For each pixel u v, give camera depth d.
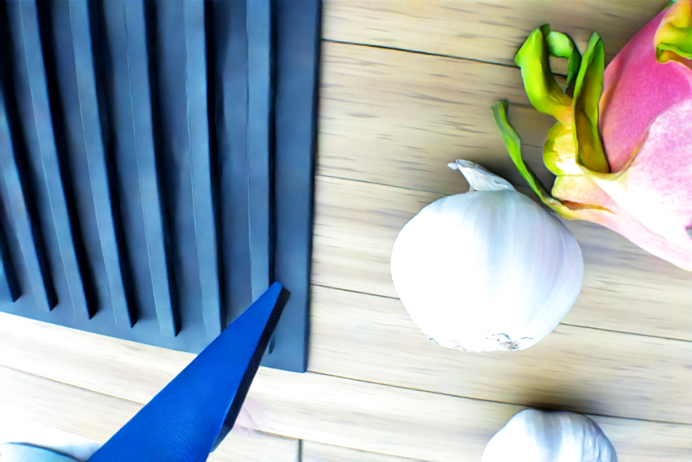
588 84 0.117
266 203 0.174
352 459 0.242
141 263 0.202
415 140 0.168
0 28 0.163
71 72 0.170
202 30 0.151
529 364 0.202
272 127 0.165
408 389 0.216
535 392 0.208
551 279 0.136
